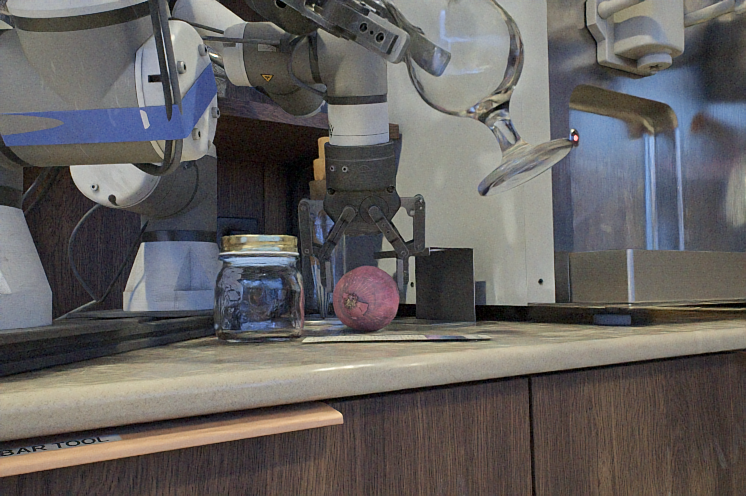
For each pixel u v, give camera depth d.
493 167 0.913
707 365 0.710
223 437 0.378
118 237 1.097
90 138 0.419
